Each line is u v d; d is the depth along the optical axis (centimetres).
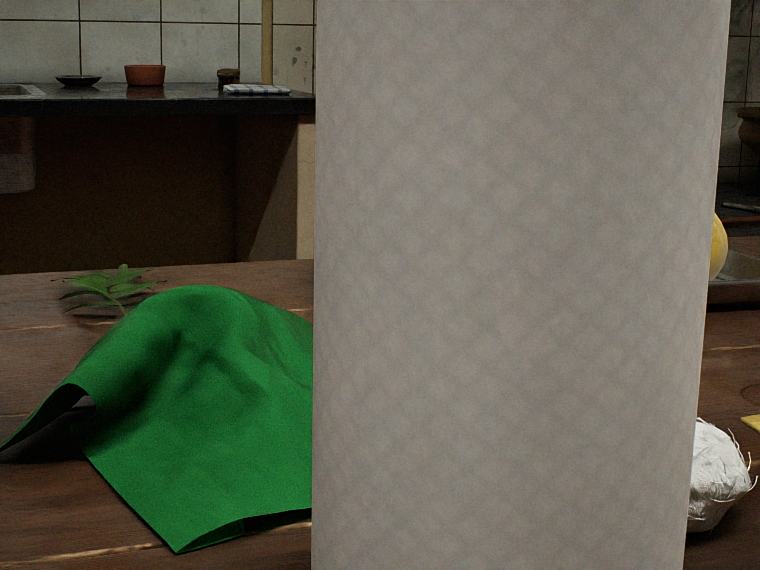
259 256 285.5
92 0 281.8
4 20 275.5
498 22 29.4
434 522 32.7
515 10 29.2
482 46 29.6
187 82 294.4
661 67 30.4
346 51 32.1
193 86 278.4
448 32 29.8
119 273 94.4
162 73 277.8
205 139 300.1
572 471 32.0
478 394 31.5
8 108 224.3
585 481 32.2
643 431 32.7
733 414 64.0
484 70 29.7
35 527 47.8
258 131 279.8
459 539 32.6
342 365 34.1
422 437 32.4
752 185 355.2
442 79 30.1
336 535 35.4
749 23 351.0
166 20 289.2
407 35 30.4
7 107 224.2
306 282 94.2
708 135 32.5
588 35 29.4
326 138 33.8
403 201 31.4
